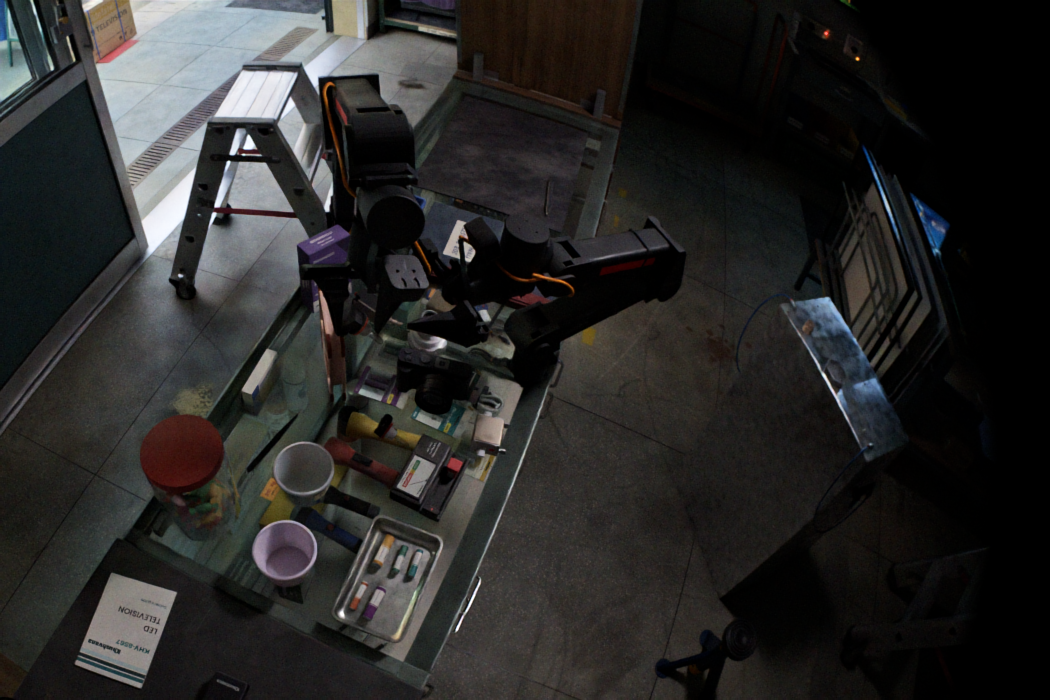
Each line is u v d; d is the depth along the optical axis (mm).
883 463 1041
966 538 1504
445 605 905
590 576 1794
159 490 1050
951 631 974
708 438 1666
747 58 2618
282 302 2458
